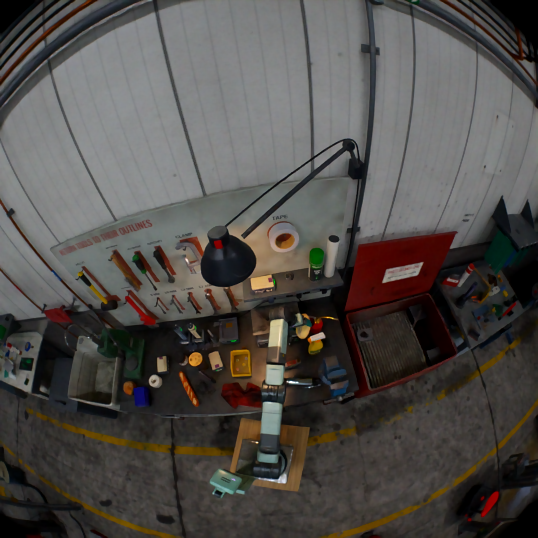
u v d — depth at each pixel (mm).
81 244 809
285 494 1285
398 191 852
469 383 1528
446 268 1413
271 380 795
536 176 638
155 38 323
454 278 1412
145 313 1294
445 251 1128
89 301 1186
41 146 445
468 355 1725
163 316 1340
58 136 453
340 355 1225
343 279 1272
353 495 1171
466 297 1176
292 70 474
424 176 786
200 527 1050
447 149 664
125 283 1056
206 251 594
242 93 524
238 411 1090
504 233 932
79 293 1113
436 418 1436
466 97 438
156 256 888
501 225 909
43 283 985
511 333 1652
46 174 538
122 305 1203
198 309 1318
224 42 383
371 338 1411
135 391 1126
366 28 328
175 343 1395
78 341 1497
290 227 857
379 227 1016
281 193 792
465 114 506
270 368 805
